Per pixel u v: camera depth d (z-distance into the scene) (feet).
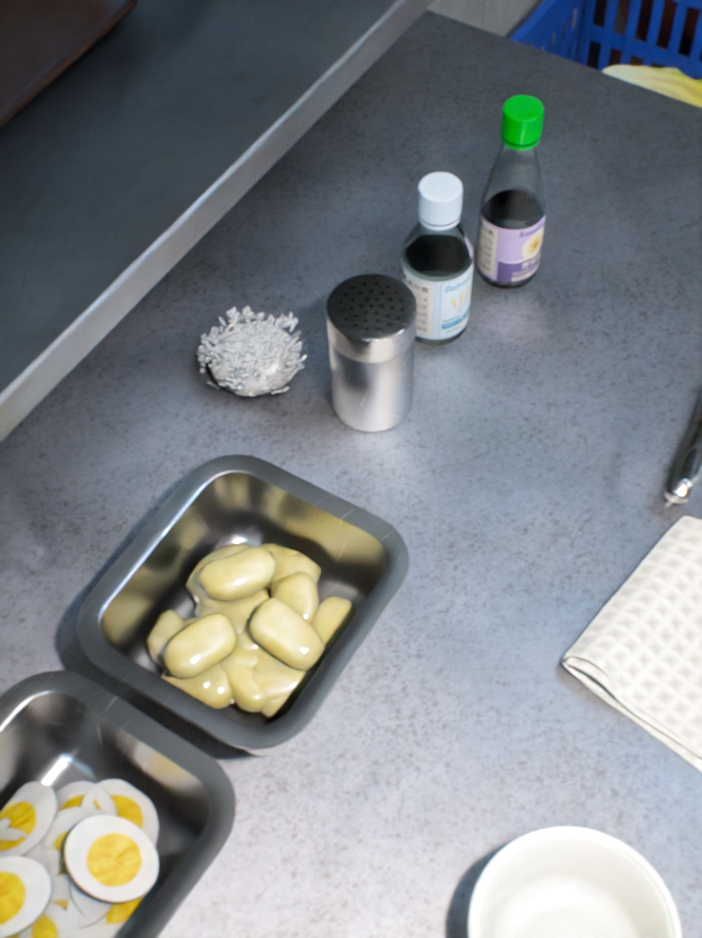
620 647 2.623
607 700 2.618
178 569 2.730
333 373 2.958
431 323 3.117
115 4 3.031
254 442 3.034
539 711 2.612
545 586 2.786
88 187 2.694
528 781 2.525
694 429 2.928
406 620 2.743
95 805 2.432
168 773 2.387
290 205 3.513
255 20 3.026
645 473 2.957
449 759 2.555
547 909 2.341
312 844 2.459
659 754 2.552
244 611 2.671
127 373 3.169
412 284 3.043
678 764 2.539
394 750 2.569
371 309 2.828
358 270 3.361
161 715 2.625
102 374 3.168
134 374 3.166
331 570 2.781
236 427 3.062
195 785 2.346
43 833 2.395
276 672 2.585
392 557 2.585
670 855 2.432
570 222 3.451
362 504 2.923
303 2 3.064
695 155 3.599
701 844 2.444
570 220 3.455
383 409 2.975
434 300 3.052
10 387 2.378
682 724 2.561
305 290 3.323
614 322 3.235
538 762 2.548
